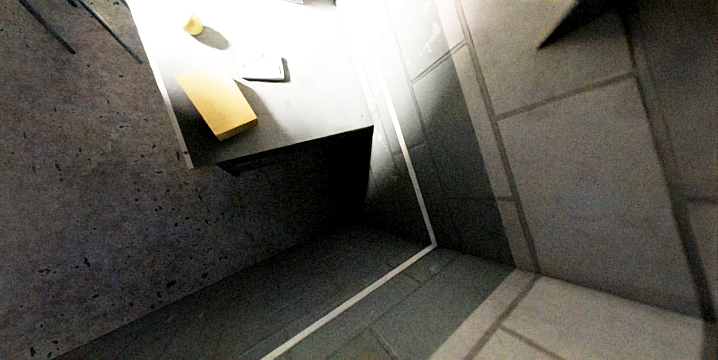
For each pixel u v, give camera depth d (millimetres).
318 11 808
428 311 469
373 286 624
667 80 262
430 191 693
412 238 872
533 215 442
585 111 331
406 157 741
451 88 517
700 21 233
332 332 503
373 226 1183
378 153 903
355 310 553
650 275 324
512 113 419
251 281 997
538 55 359
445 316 441
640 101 284
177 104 578
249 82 668
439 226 707
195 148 585
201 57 616
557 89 351
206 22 632
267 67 681
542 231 437
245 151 640
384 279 641
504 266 530
